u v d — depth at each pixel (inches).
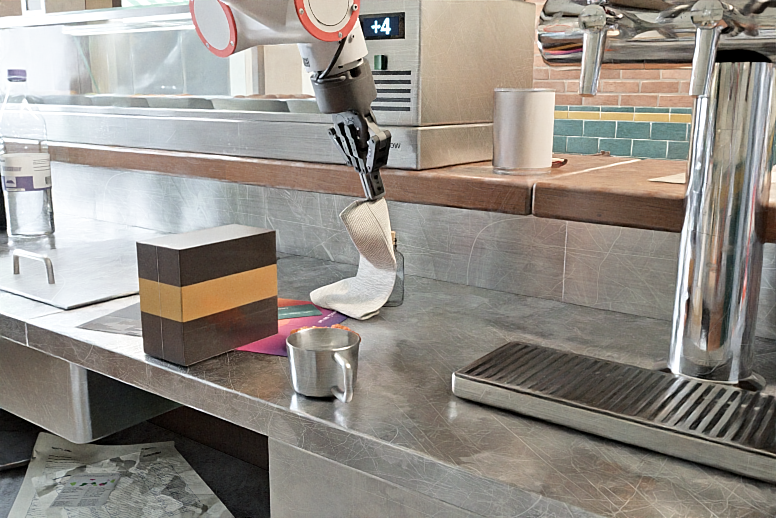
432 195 40.51
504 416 27.35
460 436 25.74
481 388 28.09
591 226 40.43
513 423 26.78
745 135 27.44
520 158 39.45
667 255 38.33
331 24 29.29
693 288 29.29
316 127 44.99
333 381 28.56
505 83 47.70
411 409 27.89
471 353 33.86
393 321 38.44
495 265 44.29
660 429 24.39
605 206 35.01
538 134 39.25
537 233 42.36
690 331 29.61
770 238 31.15
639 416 27.05
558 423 26.50
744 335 29.14
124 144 56.23
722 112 27.58
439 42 41.22
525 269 43.18
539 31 31.17
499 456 24.36
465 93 44.05
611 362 30.15
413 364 32.45
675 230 33.38
